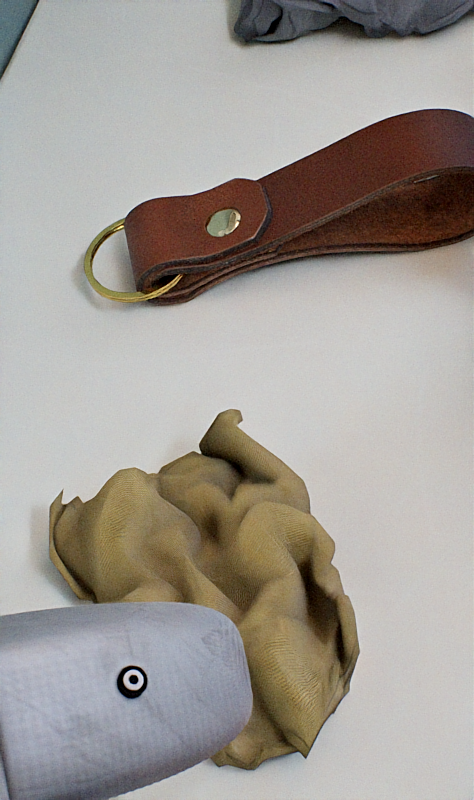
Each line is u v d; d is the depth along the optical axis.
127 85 0.454
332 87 0.440
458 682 0.308
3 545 0.346
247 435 0.323
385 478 0.345
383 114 0.429
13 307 0.397
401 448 0.350
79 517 0.325
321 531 0.312
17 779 0.156
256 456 0.324
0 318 0.395
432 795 0.293
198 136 0.433
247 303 0.387
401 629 0.318
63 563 0.330
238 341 0.379
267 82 0.446
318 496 0.344
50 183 0.428
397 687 0.309
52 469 0.359
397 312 0.378
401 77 0.439
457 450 0.347
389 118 0.383
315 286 0.388
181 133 0.435
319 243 0.384
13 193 0.428
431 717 0.304
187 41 0.464
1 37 0.493
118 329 0.387
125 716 0.159
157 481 0.331
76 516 0.325
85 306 0.394
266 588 0.306
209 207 0.390
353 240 0.385
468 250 0.389
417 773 0.296
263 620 0.298
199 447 0.342
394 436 0.352
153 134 0.437
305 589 0.319
